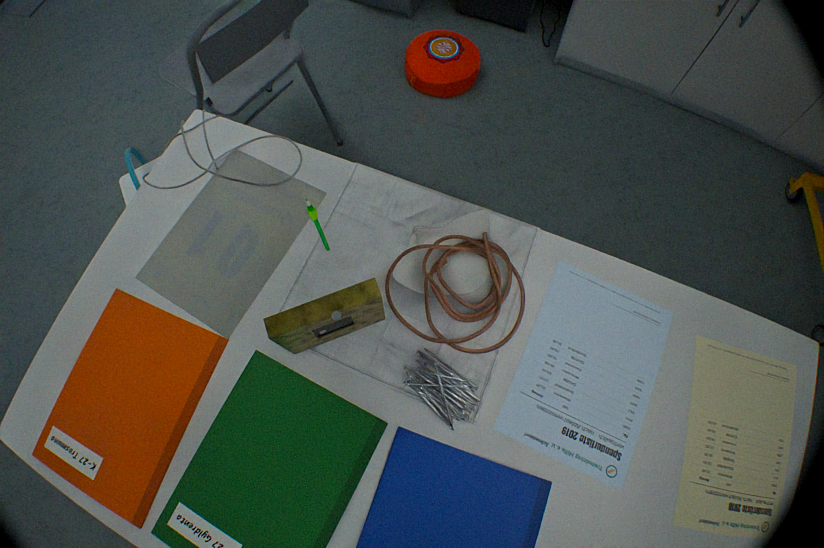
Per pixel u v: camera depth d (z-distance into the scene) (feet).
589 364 2.039
